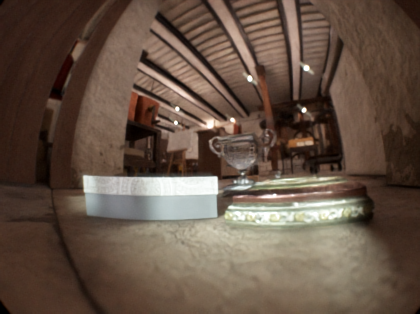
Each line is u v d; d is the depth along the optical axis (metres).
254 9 2.558
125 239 0.130
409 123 0.122
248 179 0.504
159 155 1.415
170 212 0.223
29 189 0.257
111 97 0.763
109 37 0.685
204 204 0.237
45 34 0.255
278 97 7.121
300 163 5.665
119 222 0.183
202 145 2.501
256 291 0.060
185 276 0.079
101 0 0.483
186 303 0.052
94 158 0.655
